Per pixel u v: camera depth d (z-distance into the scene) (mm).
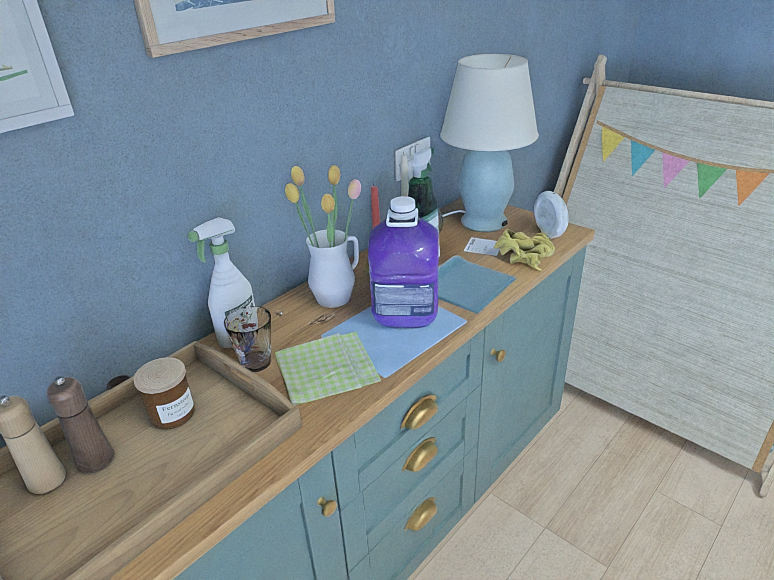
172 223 1119
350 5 1260
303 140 1290
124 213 1041
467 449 1463
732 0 2143
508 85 1358
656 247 1945
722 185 1820
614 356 2030
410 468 1237
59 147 925
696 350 1870
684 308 1893
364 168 1468
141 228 1075
